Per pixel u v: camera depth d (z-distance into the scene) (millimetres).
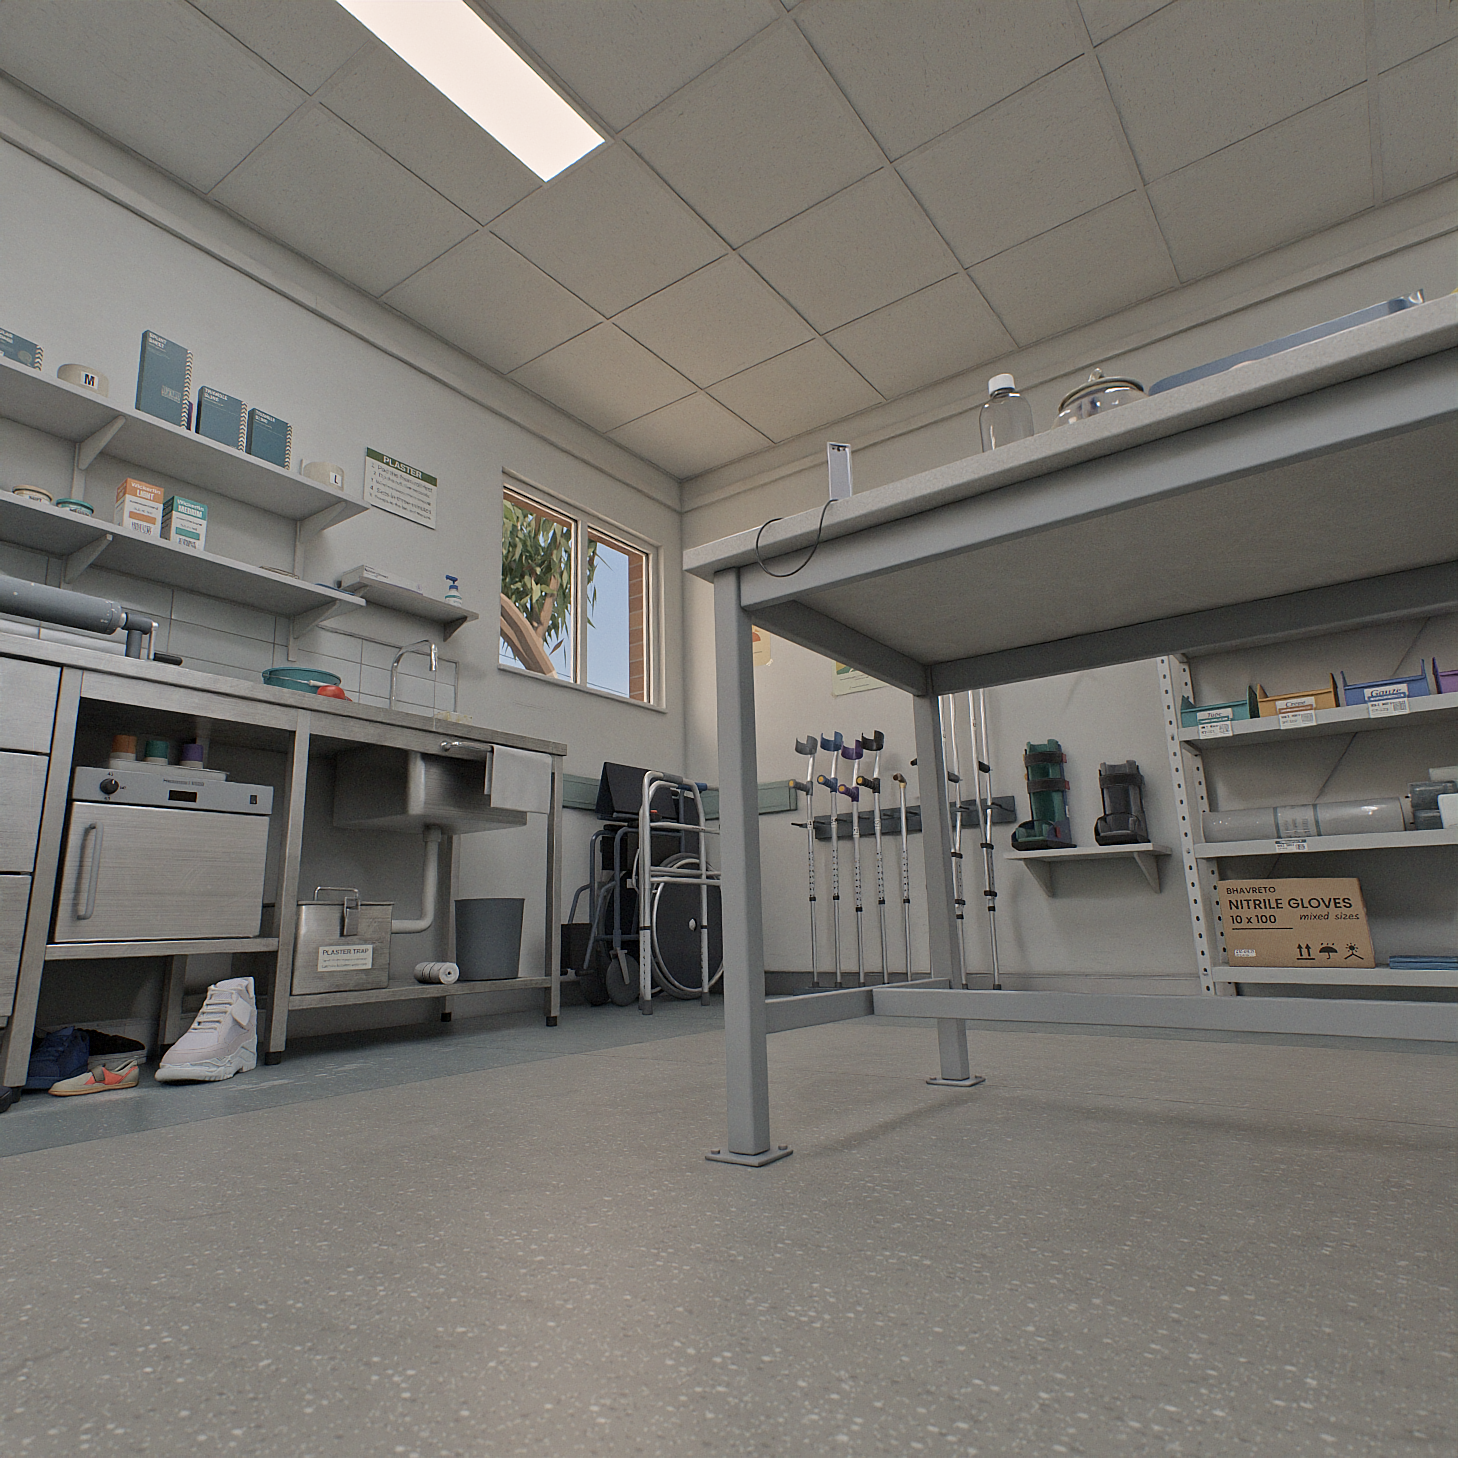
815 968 3794
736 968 1192
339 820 2899
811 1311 692
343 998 2376
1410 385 872
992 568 1339
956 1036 1668
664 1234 874
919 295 3541
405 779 2737
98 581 2609
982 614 1535
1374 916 2911
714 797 4450
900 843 3867
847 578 1198
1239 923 2787
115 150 2837
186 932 2140
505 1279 774
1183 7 2509
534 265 3334
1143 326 3620
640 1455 512
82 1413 590
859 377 4045
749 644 1299
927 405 4125
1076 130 2860
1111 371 3664
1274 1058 1920
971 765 3739
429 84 2634
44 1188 1149
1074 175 3025
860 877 3764
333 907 2432
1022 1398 564
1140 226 3253
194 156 2883
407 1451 526
